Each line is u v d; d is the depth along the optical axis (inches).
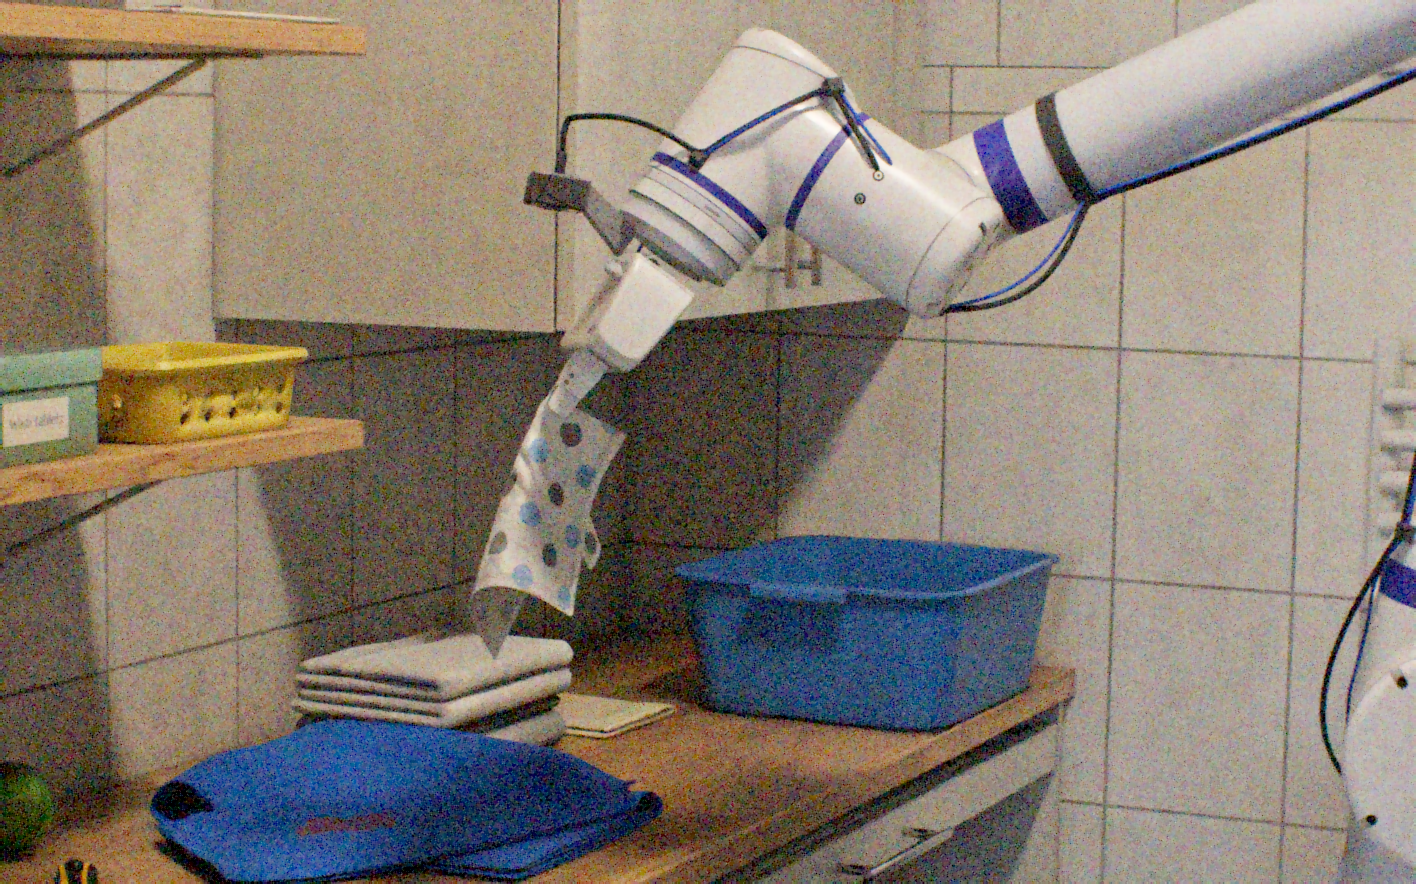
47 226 95.87
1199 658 124.01
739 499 132.65
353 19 101.24
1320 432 121.01
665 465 134.11
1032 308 126.00
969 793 116.41
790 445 131.37
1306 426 121.25
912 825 110.86
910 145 82.81
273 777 94.92
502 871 88.82
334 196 102.12
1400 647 78.18
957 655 112.04
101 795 98.66
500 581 81.31
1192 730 124.38
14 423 77.75
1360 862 86.82
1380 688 77.40
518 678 105.64
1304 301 120.87
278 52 88.23
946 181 81.95
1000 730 117.90
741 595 113.74
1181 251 122.97
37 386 78.47
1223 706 123.71
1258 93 83.97
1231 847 124.02
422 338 118.05
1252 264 121.70
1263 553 122.46
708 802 99.65
